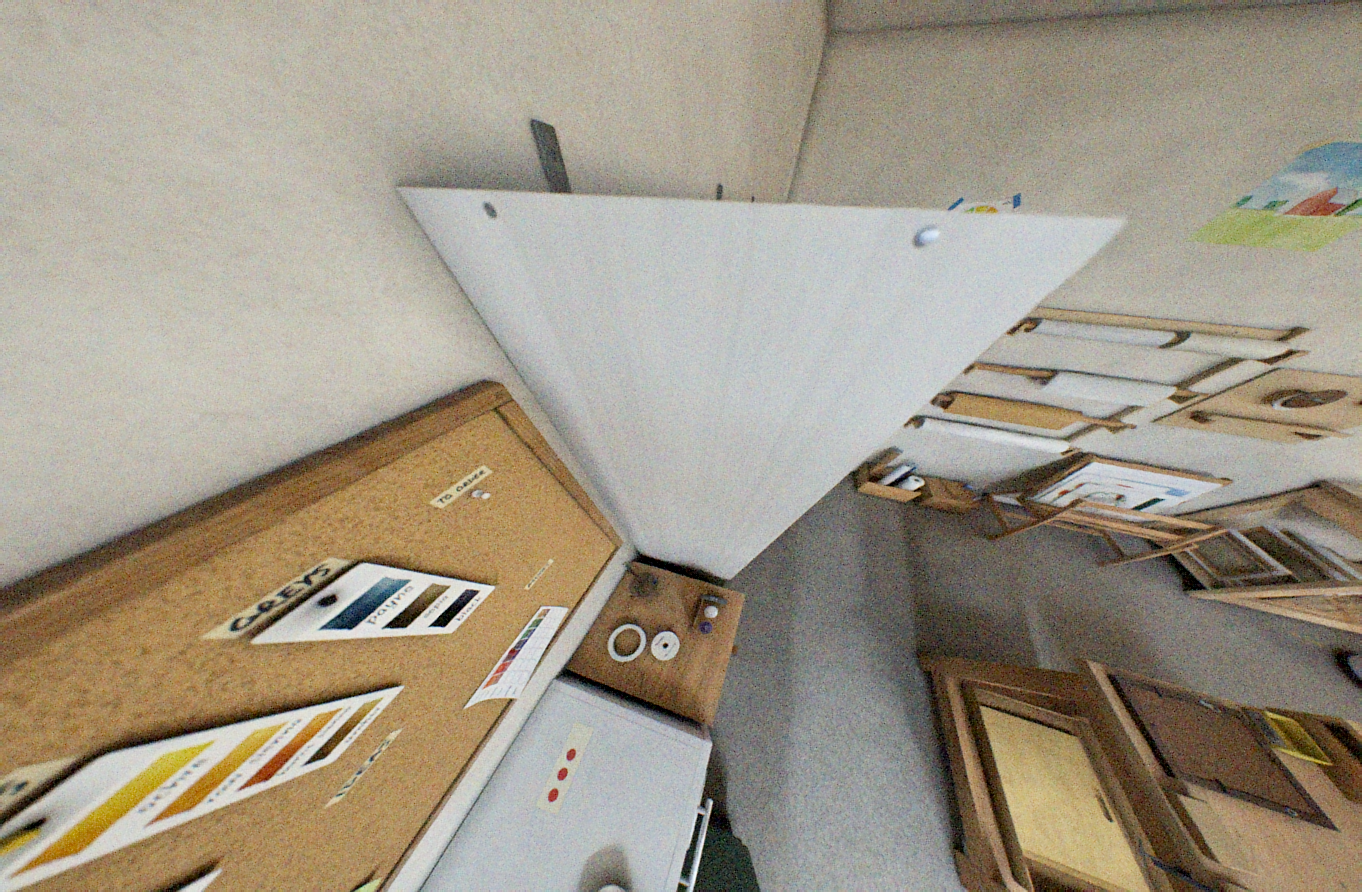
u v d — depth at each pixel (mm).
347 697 213
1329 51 651
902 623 1530
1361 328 985
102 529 112
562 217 139
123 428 109
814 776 1092
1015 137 859
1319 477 1437
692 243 133
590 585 600
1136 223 931
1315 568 1465
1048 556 1893
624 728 580
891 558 1830
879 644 1448
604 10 217
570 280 167
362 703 219
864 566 1778
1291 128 735
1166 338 1070
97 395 102
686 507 442
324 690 196
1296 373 1120
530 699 564
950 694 1197
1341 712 1316
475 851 462
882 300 131
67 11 81
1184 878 551
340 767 228
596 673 688
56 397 97
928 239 109
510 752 548
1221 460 1504
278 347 135
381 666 229
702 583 869
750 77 473
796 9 545
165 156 99
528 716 586
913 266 117
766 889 902
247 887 196
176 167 101
